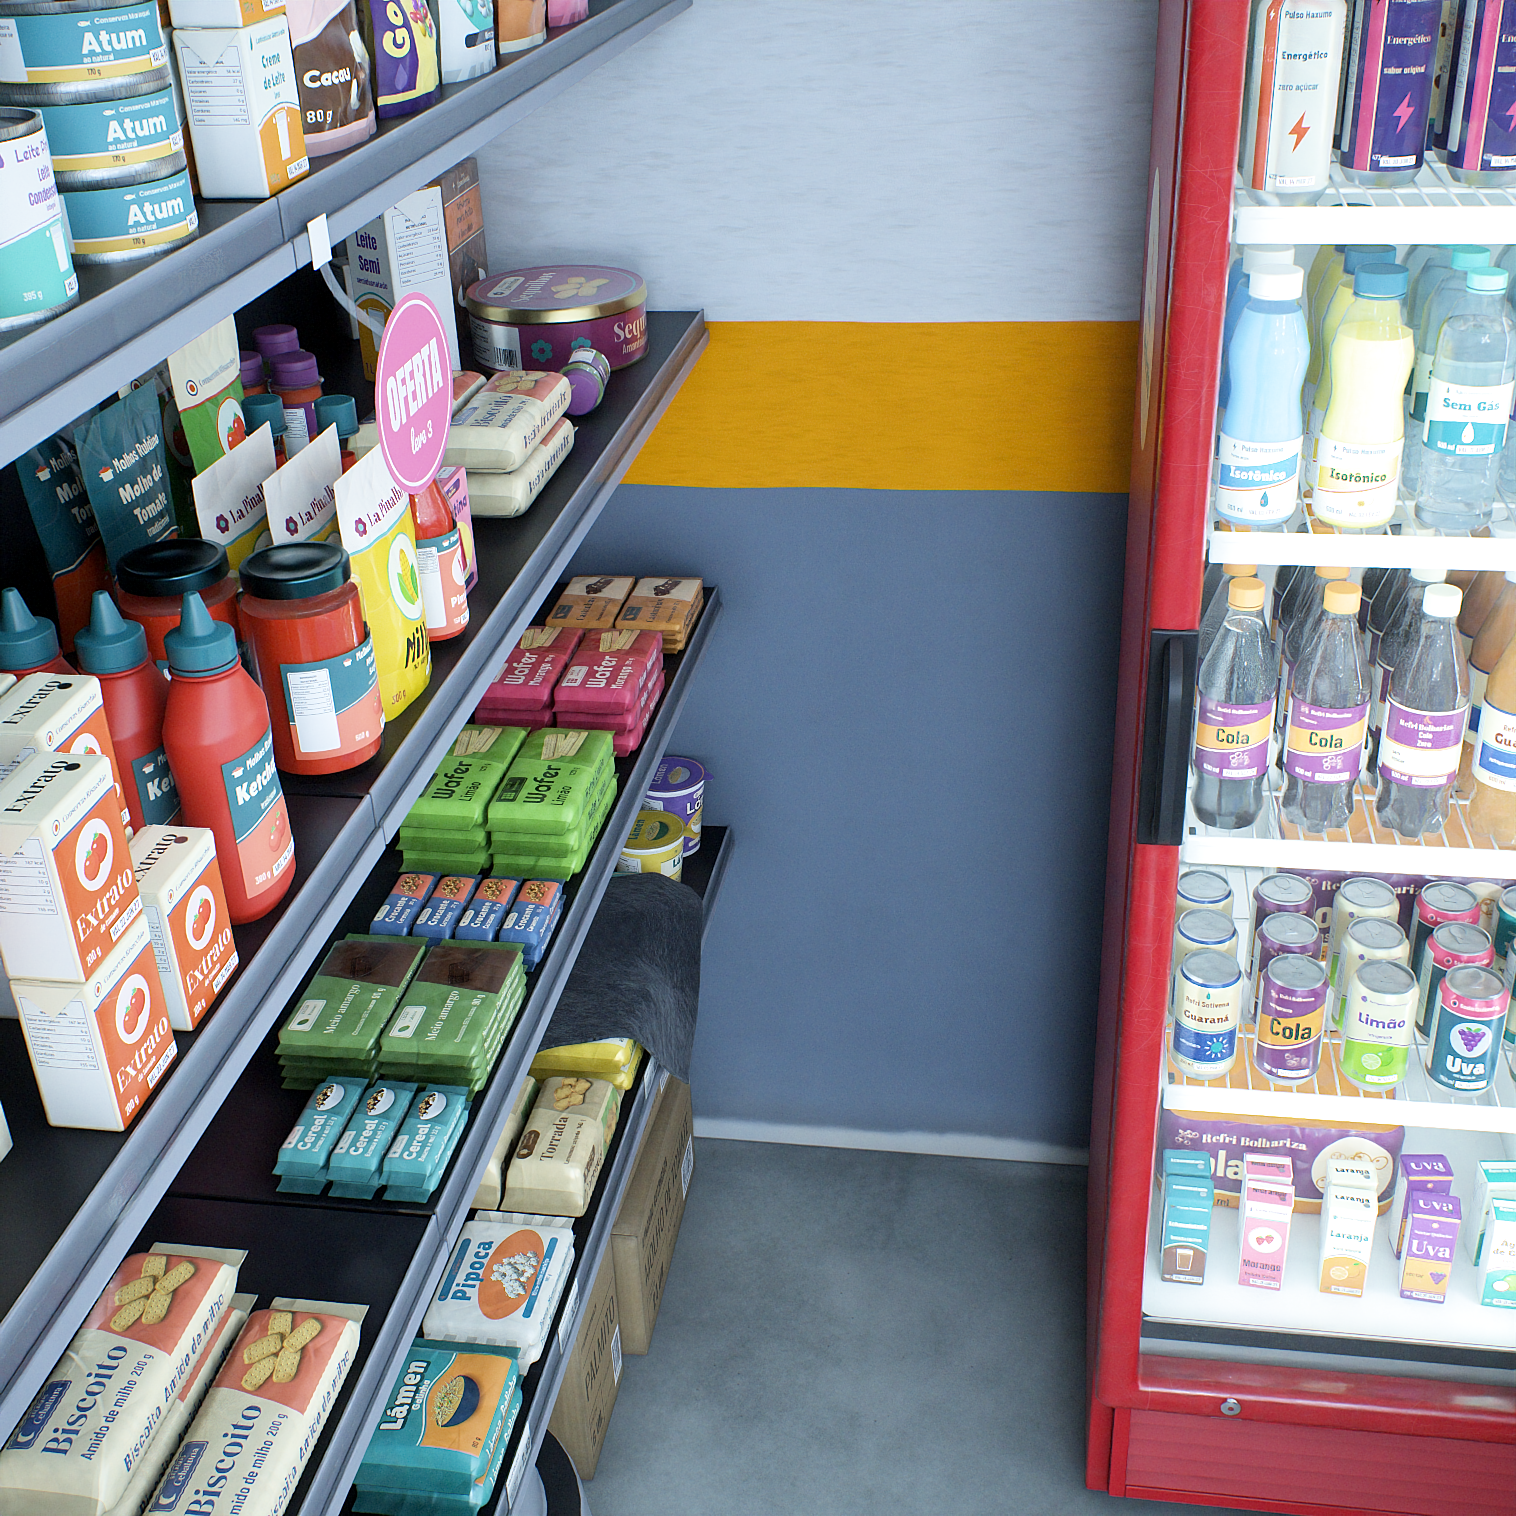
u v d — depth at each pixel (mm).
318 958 1609
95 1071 861
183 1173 1369
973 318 2088
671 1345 2366
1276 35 1412
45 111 841
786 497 2224
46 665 996
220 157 984
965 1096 2609
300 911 1054
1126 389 2100
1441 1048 1826
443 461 1532
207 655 971
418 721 1239
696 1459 2207
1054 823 2379
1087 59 1941
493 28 1359
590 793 1732
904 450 2174
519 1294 1665
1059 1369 2309
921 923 2483
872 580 2258
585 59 1557
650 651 1970
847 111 2003
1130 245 2024
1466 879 1972
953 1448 2208
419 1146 1341
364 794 1161
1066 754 2330
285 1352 1157
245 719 992
